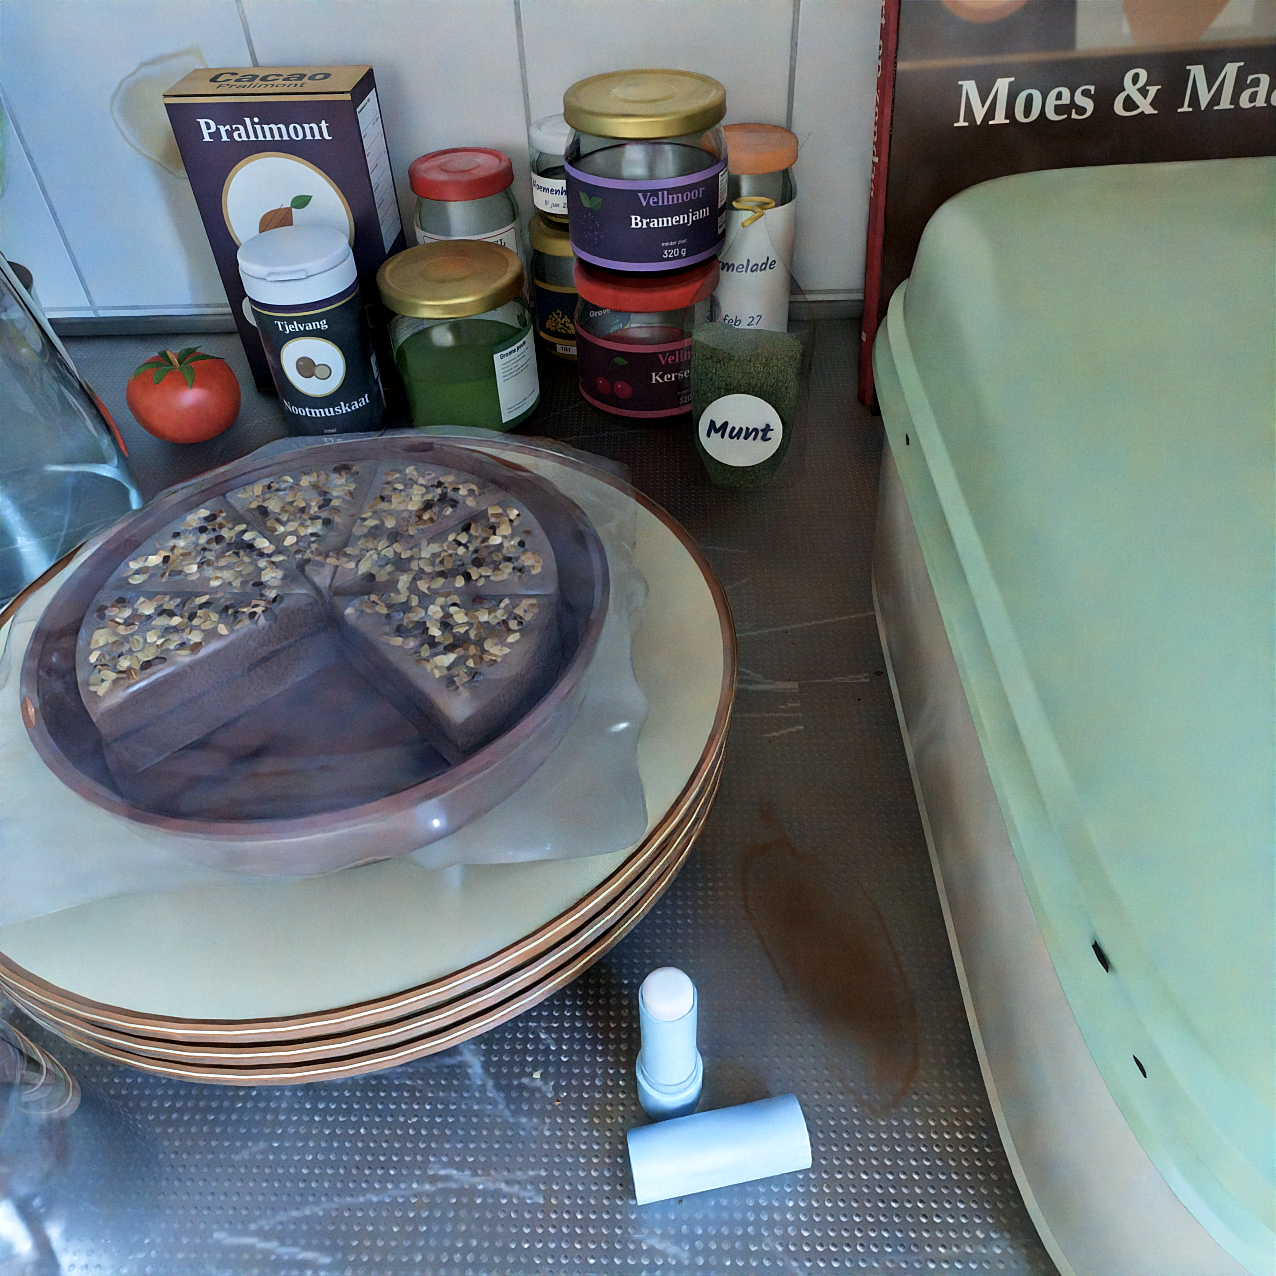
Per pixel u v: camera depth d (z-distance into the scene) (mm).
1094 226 305
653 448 547
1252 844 160
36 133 586
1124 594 201
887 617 399
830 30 542
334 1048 262
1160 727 181
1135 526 209
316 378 520
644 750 319
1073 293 279
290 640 334
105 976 268
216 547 351
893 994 317
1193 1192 170
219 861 286
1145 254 287
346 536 354
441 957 267
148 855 305
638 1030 311
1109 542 210
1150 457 223
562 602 370
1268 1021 157
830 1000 316
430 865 297
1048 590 224
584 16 540
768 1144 269
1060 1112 229
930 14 459
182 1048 262
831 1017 312
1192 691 179
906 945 329
